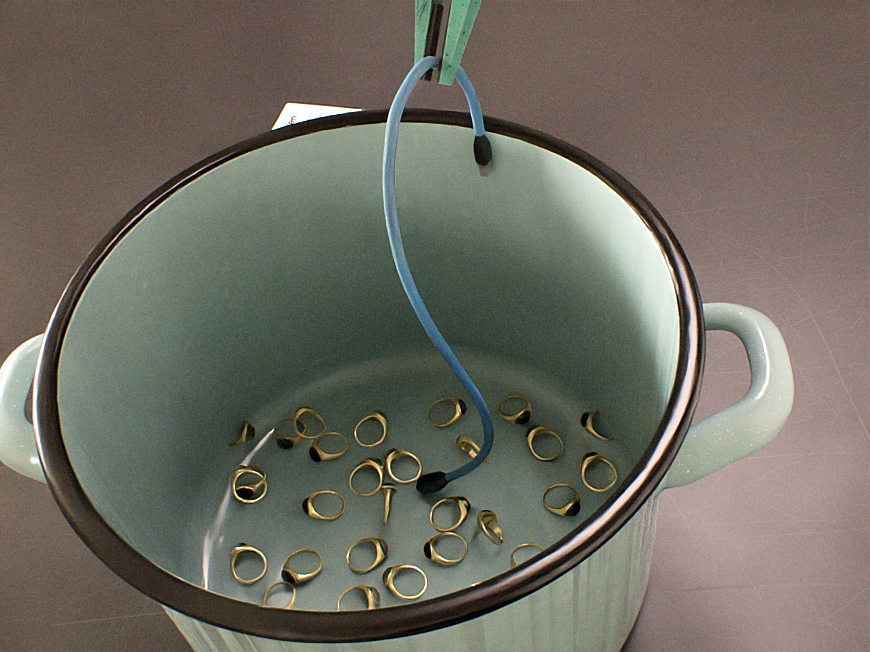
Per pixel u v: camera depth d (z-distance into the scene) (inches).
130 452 19.48
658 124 30.74
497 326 24.10
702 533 21.89
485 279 22.94
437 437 23.99
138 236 18.74
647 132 30.54
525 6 35.43
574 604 15.68
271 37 35.55
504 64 33.35
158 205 18.91
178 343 20.91
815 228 27.41
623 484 14.17
